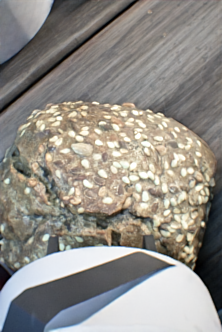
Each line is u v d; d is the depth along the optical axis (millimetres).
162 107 235
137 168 190
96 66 243
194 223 194
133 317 106
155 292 117
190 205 194
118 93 239
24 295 95
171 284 123
